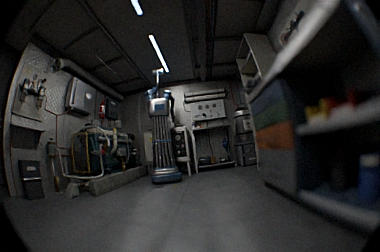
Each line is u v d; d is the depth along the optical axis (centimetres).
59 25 71.8
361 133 40.3
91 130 157.3
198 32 157.1
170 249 44.7
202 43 181.3
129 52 184.8
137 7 104.2
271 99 83.7
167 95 233.1
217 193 123.9
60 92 131.5
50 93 110.3
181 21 144.2
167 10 121.8
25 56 46.3
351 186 31.2
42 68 86.3
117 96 290.8
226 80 312.1
